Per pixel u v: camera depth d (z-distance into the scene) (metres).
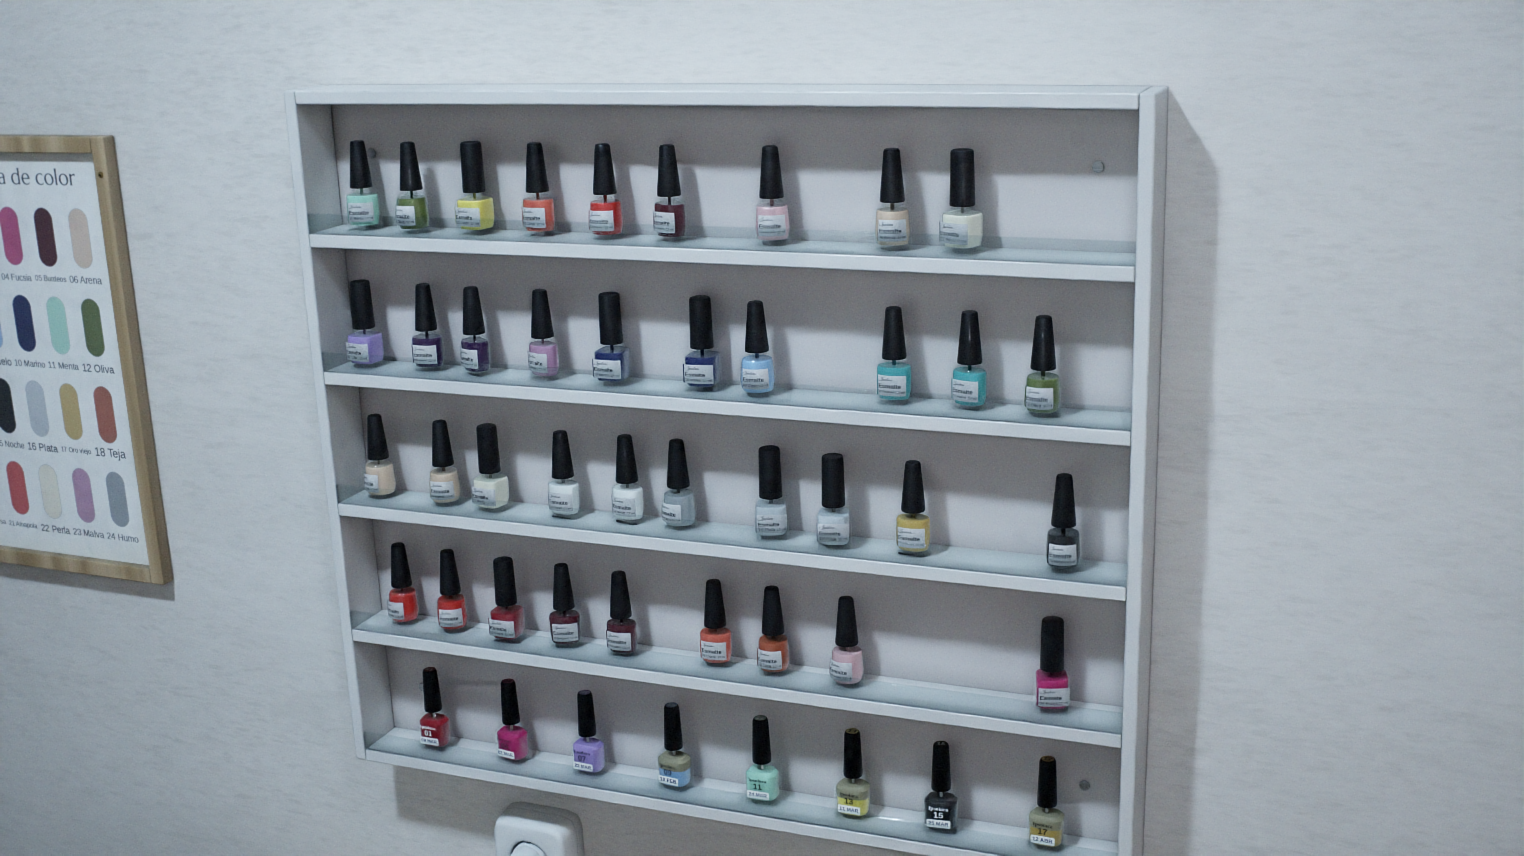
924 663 1.457
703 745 1.563
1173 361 1.314
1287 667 1.347
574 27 1.421
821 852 1.555
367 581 1.630
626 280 1.461
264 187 1.580
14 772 1.930
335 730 1.731
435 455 1.544
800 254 1.340
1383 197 1.225
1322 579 1.318
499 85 1.441
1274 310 1.276
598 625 1.569
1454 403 1.246
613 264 1.462
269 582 1.709
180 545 1.740
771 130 1.376
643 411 1.490
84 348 1.705
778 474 1.432
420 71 1.486
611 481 1.522
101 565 1.765
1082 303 1.322
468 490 1.581
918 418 1.342
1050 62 1.286
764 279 1.414
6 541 1.822
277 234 1.589
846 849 1.545
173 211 1.627
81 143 1.624
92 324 1.693
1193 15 1.239
